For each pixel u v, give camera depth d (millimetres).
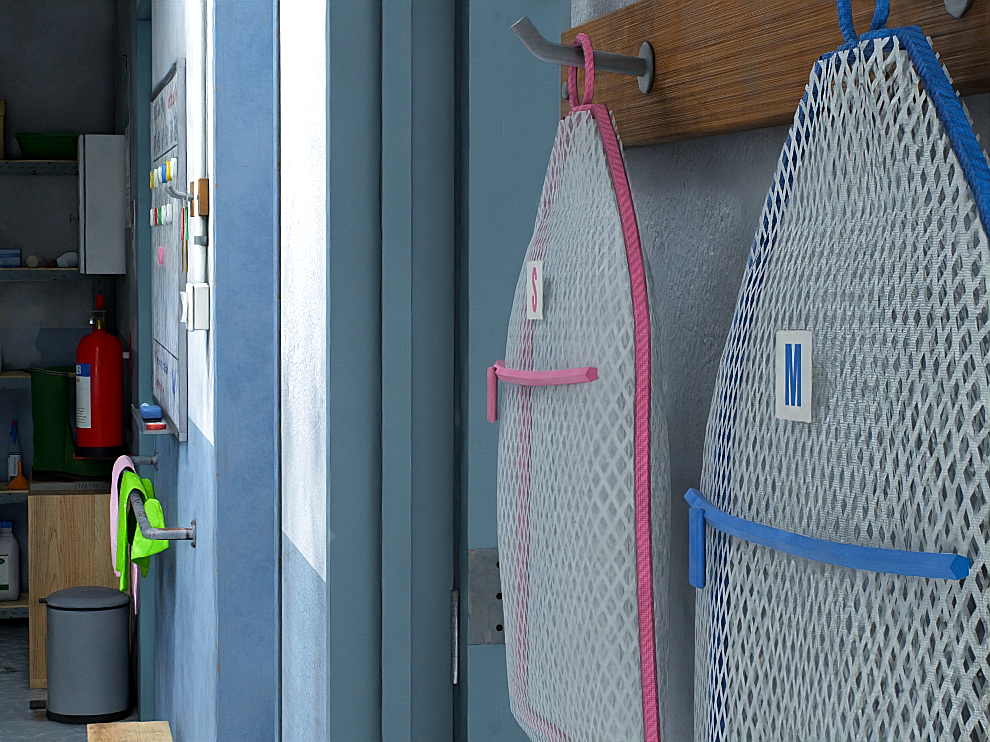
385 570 2156
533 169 2129
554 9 2124
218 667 3559
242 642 3564
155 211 5053
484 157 2118
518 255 2131
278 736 2614
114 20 8525
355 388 2153
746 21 810
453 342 2168
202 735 3972
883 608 686
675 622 971
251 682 3571
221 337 3530
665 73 916
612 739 849
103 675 6745
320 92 2201
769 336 842
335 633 2163
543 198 993
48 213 8558
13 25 8493
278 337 2587
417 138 2150
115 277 8620
